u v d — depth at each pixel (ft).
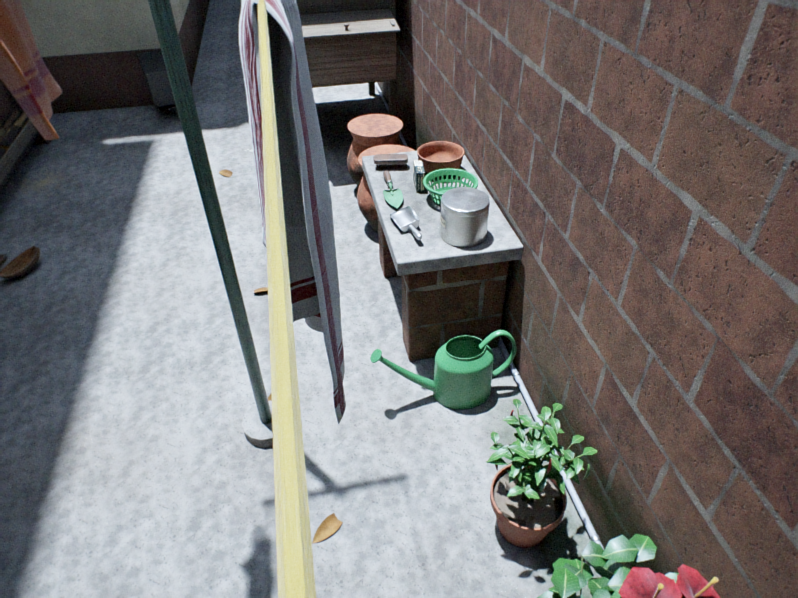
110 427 7.126
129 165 12.528
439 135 10.107
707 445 3.990
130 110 14.903
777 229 3.139
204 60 17.904
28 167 12.523
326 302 1.992
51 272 9.594
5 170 11.160
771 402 3.355
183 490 6.442
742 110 3.265
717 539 4.025
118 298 9.047
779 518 3.420
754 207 3.277
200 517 6.190
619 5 4.291
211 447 6.878
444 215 6.657
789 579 3.409
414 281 7.032
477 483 6.458
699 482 4.137
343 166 12.351
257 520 6.155
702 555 4.224
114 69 14.456
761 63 3.090
